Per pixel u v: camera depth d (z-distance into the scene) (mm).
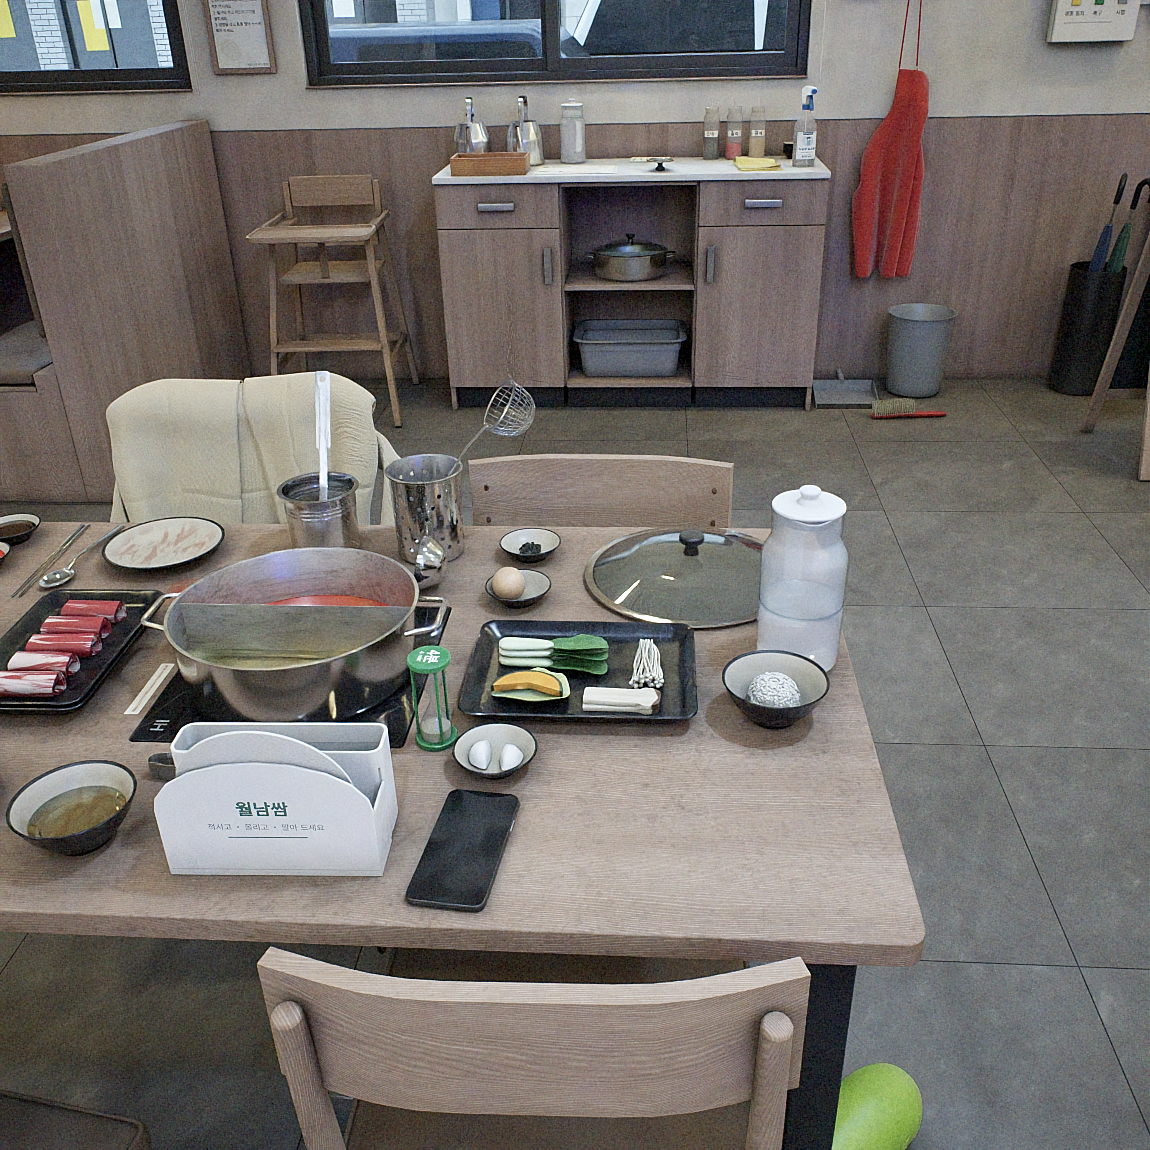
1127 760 2257
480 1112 834
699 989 781
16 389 3412
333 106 4184
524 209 3898
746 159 3911
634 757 1129
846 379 4518
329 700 1171
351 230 3862
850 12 3906
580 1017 778
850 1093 1469
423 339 4595
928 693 2490
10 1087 1635
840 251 4300
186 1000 1771
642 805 1061
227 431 2011
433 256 4427
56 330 3308
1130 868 1982
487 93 4122
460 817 1039
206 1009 1754
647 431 4036
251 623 1273
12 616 1426
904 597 2886
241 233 4440
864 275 4243
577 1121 1069
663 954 924
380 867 979
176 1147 1542
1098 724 2370
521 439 3995
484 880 964
